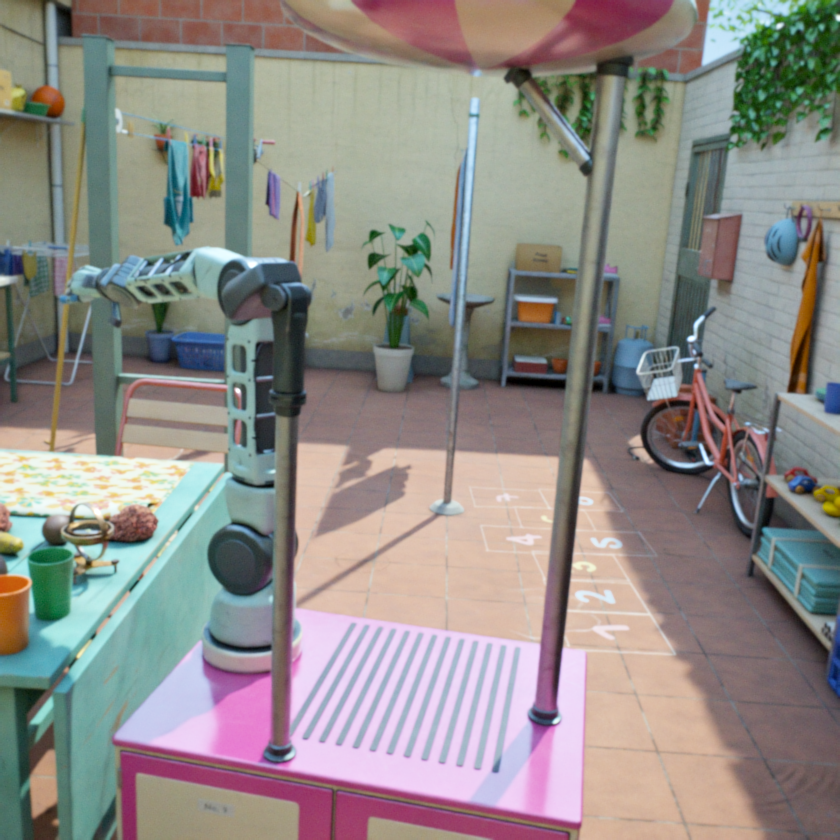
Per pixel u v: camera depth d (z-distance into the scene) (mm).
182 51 7012
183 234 5162
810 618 3207
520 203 7216
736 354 5389
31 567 1496
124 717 1644
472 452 5379
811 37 4370
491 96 7026
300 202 5470
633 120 7035
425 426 5908
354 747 1428
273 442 1598
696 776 2442
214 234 7356
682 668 3010
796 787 2422
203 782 1403
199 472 2337
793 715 2769
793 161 4690
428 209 7251
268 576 1597
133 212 7335
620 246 7273
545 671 1509
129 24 7144
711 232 5587
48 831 2092
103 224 3906
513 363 7402
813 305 4213
